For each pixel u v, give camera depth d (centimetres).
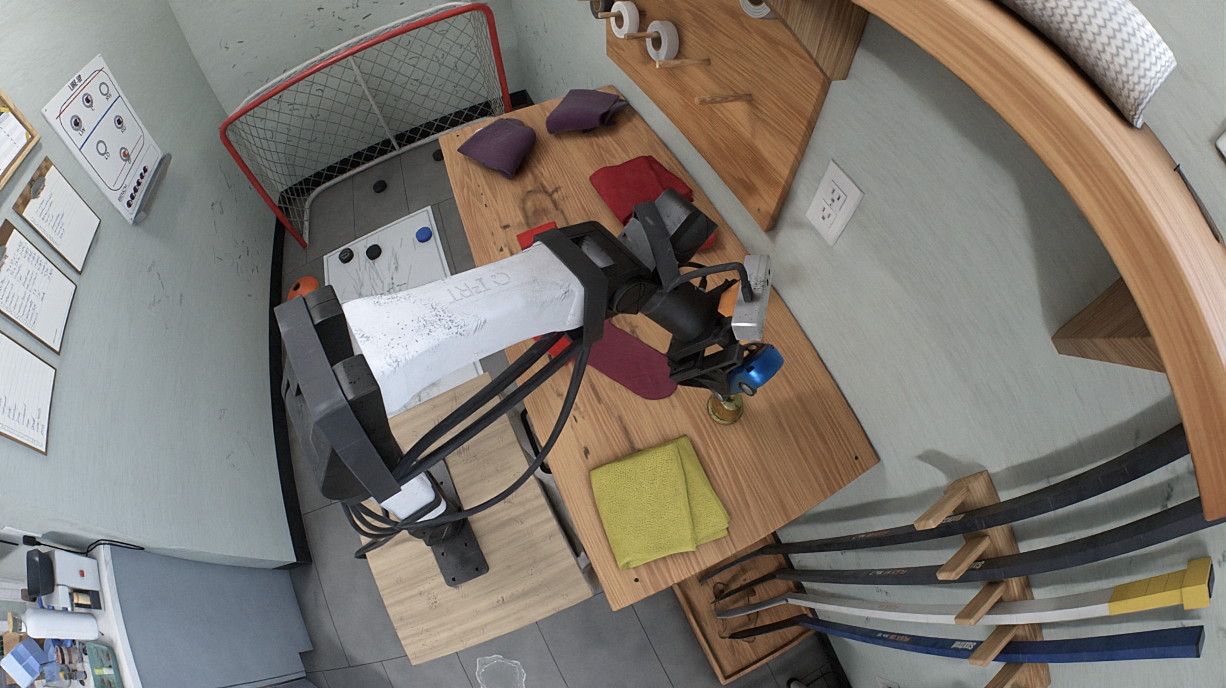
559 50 137.4
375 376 22.2
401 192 199.5
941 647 45.8
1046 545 31.3
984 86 7.4
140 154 70.6
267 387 140.6
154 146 78.6
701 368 45.5
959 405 44.5
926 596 58.0
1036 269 28.6
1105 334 13.4
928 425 51.2
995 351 36.8
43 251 29.7
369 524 35.5
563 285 31.2
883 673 77.3
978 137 29.4
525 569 56.1
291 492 130.6
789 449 65.2
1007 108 7.0
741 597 119.8
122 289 64.7
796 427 66.8
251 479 109.7
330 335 23.5
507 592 54.6
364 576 123.0
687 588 121.7
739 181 71.6
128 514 48.4
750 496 62.2
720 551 58.7
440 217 190.7
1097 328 15.7
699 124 75.0
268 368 145.6
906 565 63.0
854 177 49.0
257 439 122.1
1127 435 19.7
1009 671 30.2
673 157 93.6
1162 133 9.1
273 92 112.7
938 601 54.7
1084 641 19.4
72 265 41.4
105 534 39.6
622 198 84.6
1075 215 22.0
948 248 39.2
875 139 42.8
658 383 69.9
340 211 196.0
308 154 186.2
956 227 37.0
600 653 115.5
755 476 63.5
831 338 67.7
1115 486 18.7
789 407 68.3
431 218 189.9
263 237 166.6
